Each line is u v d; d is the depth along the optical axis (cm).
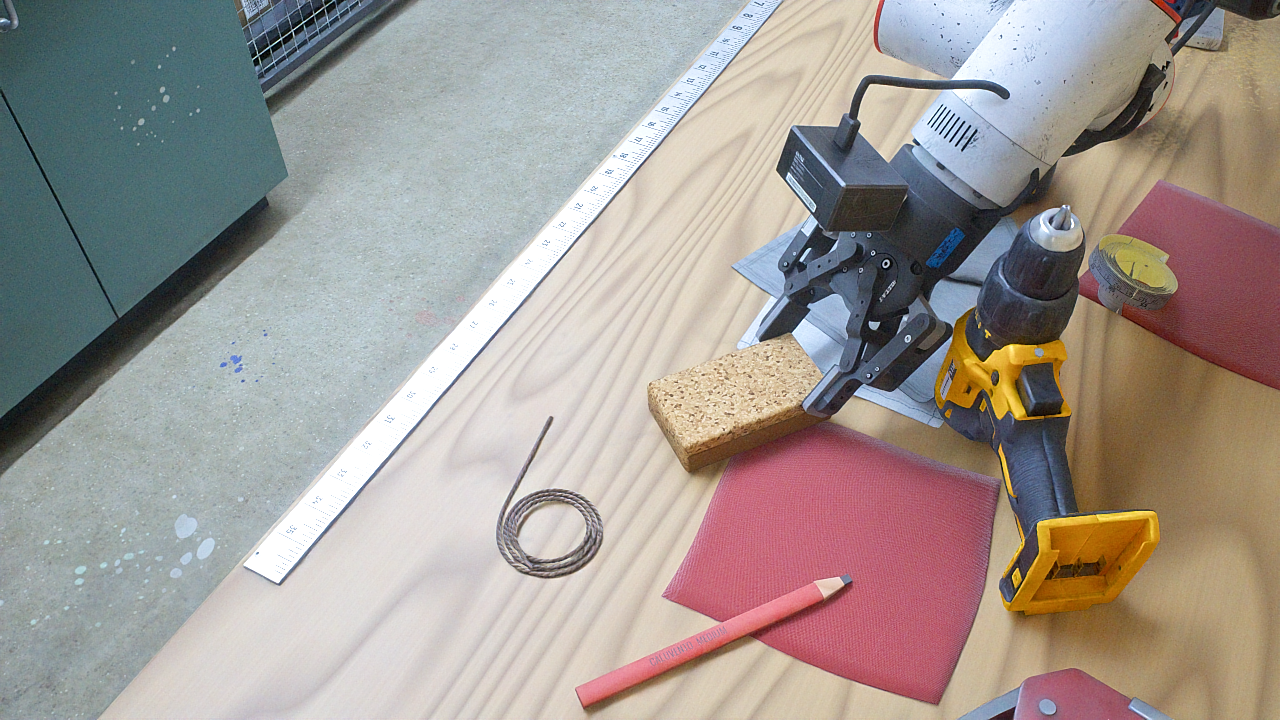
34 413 197.0
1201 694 62.0
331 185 239.1
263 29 256.2
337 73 268.4
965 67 65.6
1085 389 77.3
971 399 70.3
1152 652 63.8
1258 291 83.3
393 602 67.0
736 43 107.5
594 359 80.2
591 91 261.0
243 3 253.2
